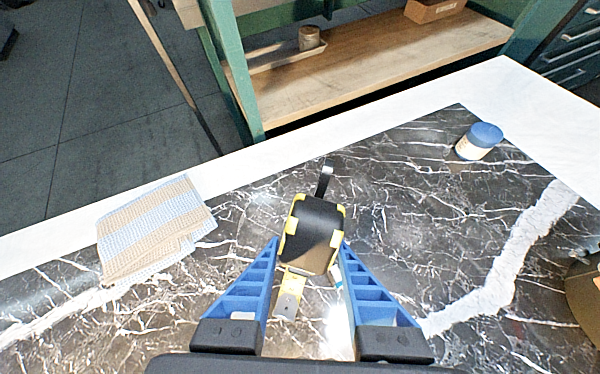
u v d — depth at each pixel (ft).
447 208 1.656
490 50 3.276
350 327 0.380
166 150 5.257
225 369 0.267
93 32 8.830
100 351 1.334
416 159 1.902
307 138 2.114
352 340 0.363
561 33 2.667
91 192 4.766
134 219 1.696
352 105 5.636
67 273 1.592
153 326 1.384
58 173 5.108
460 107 2.188
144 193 1.911
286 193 1.814
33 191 4.885
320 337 1.298
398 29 2.916
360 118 2.205
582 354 1.183
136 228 1.654
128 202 1.793
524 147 1.896
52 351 1.351
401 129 2.090
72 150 5.466
